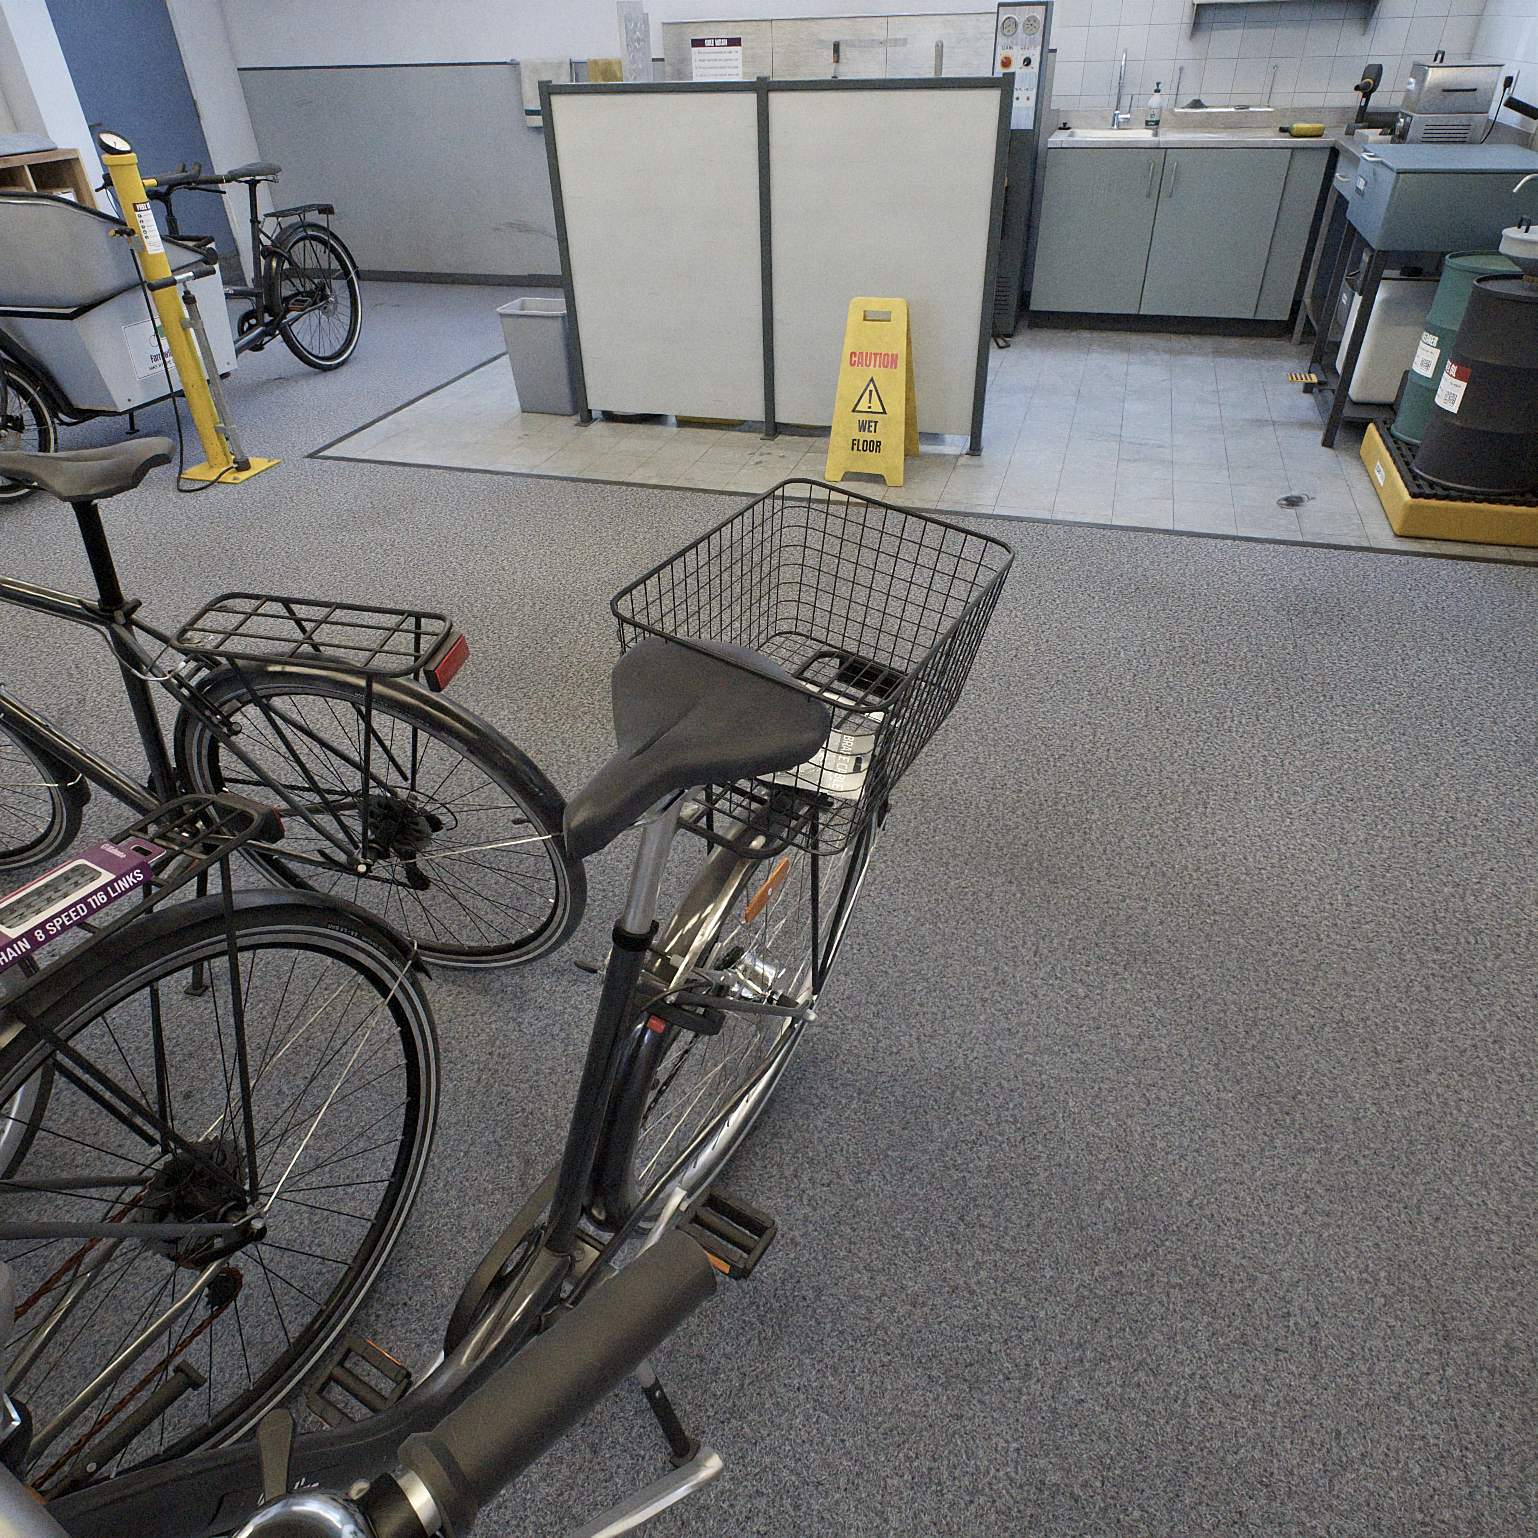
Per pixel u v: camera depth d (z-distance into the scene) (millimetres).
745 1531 1217
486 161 6707
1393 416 4043
